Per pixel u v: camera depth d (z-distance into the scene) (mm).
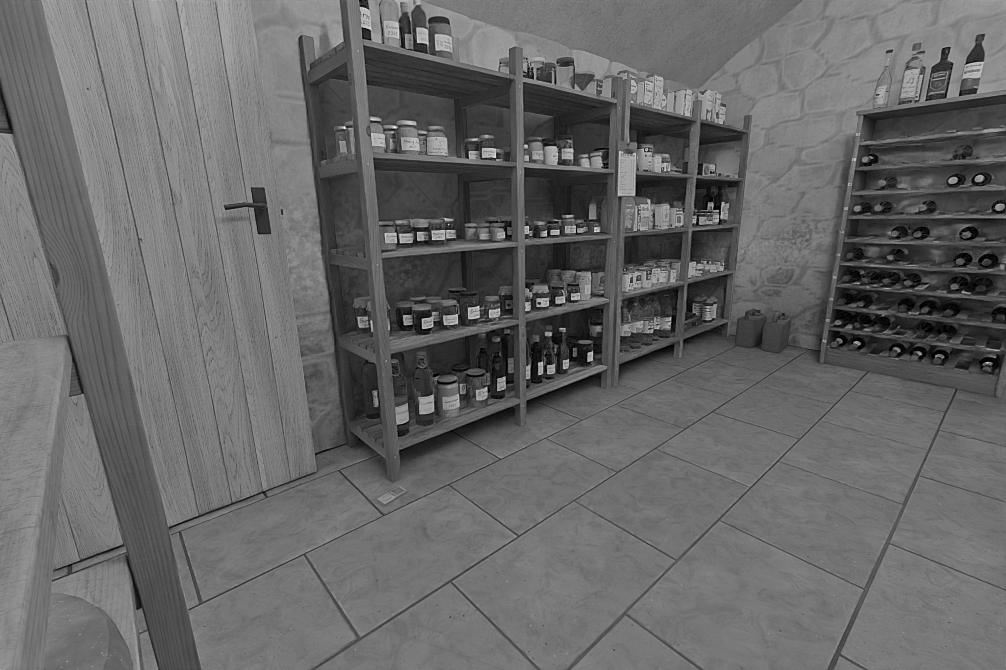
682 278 2985
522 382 2117
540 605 1185
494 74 1721
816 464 1801
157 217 1345
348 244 1900
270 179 1523
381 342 1601
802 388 2549
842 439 1989
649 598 1200
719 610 1160
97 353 522
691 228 2913
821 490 1637
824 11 2854
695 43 2944
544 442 2018
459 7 2024
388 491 1686
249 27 1413
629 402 2415
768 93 3151
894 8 2620
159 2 1268
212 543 1437
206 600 1229
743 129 3155
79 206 491
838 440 1981
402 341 1730
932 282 2710
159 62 1289
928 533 1417
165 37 1288
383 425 1697
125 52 1240
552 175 2374
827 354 2919
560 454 1916
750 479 1711
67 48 1168
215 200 1432
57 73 464
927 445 1925
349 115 1815
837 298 2883
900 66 2640
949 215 2389
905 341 2760
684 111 2689
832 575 1263
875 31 2698
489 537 1437
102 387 530
